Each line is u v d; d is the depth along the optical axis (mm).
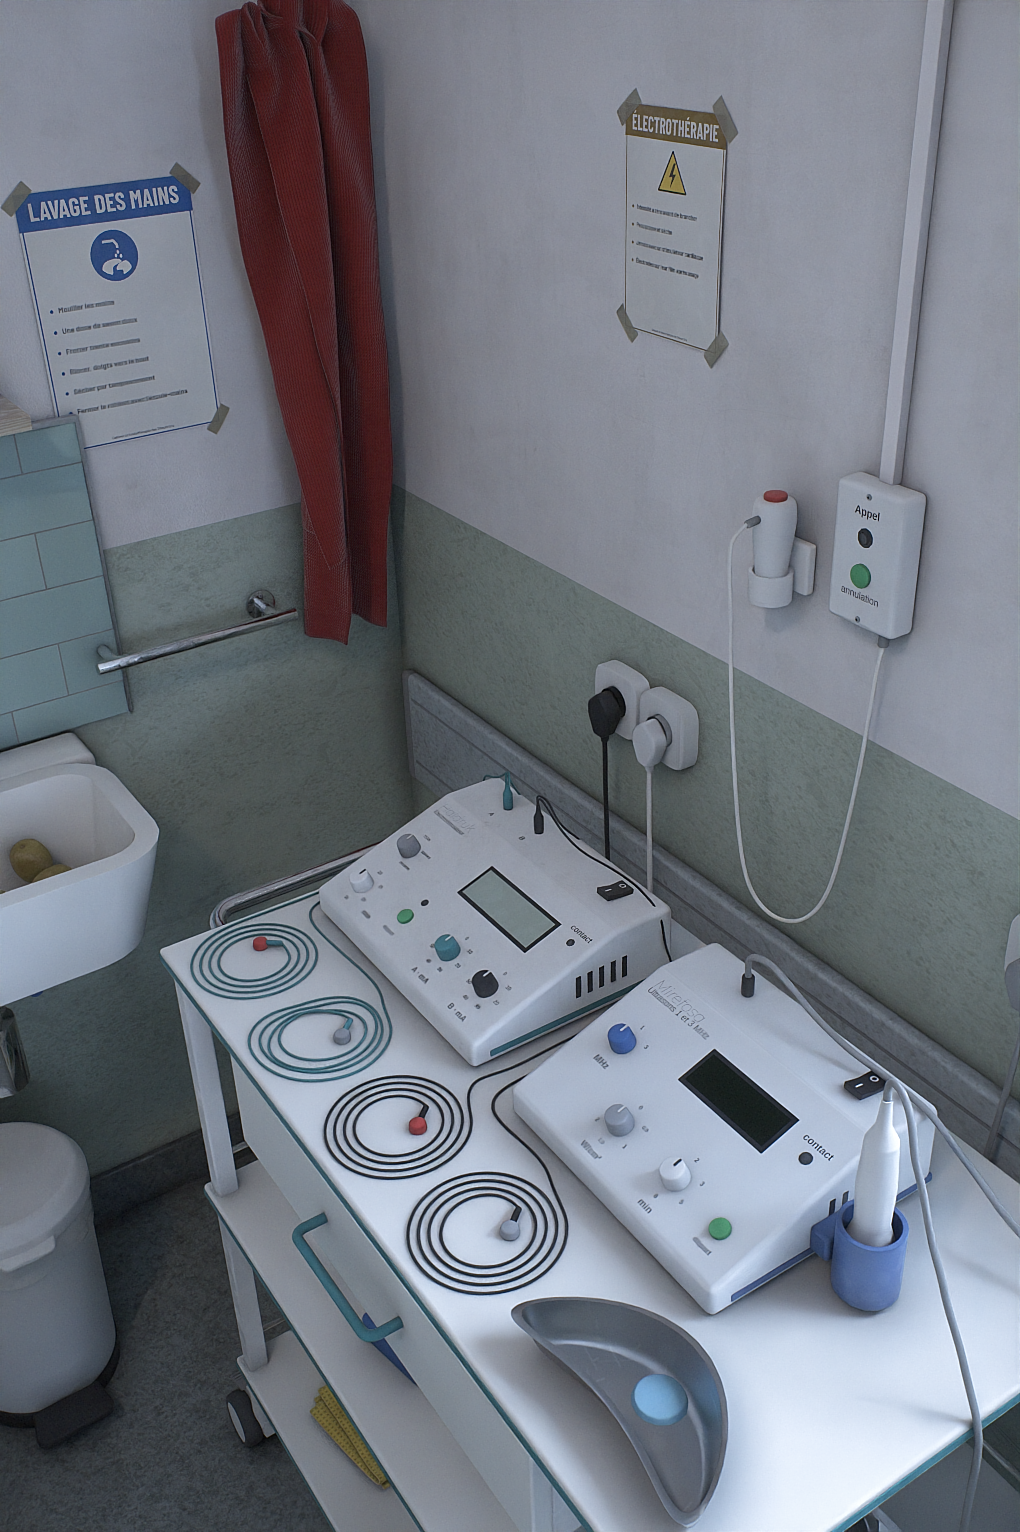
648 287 1469
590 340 1580
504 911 1495
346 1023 1456
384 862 1609
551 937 1449
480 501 1881
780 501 1347
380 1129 1340
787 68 1236
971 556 1226
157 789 2079
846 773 1442
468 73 1621
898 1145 1082
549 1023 1428
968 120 1103
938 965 1414
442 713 2116
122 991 2188
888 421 1242
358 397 1918
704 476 1487
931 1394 1088
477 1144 1320
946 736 1313
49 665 1904
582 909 1463
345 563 1983
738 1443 1058
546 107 1523
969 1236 1212
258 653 2079
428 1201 1264
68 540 1850
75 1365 2007
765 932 1610
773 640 1474
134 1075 2264
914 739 1348
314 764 2211
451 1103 1366
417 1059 1420
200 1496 1929
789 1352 1122
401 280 1880
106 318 1772
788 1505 1017
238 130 1680
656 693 1647
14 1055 1846
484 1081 1390
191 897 2187
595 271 1536
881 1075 1227
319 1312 1597
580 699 1821
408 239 1834
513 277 1666
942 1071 1427
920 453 1239
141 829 1739
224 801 2149
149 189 1739
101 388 1803
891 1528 1240
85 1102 2234
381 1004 1493
